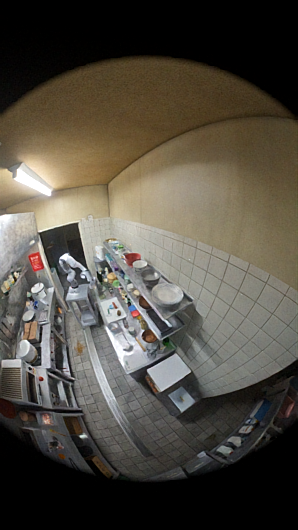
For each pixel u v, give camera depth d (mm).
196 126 286
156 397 1083
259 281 354
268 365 265
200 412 753
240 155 238
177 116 234
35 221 1418
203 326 711
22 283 1506
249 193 294
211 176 404
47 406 343
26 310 1323
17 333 914
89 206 1883
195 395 843
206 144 328
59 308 2200
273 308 297
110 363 1576
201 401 919
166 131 381
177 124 300
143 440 419
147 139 485
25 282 1631
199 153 388
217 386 600
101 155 662
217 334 605
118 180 1372
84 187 1667
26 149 197
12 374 316
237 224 391
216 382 614
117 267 1649
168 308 722
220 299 561
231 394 863
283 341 227
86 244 2173
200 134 314
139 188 978
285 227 212
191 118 230
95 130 315
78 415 576
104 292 1973
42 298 1764
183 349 996
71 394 867
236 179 313
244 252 397
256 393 657
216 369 620
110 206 1985
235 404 671
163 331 798
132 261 1088
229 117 135
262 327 341
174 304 707
